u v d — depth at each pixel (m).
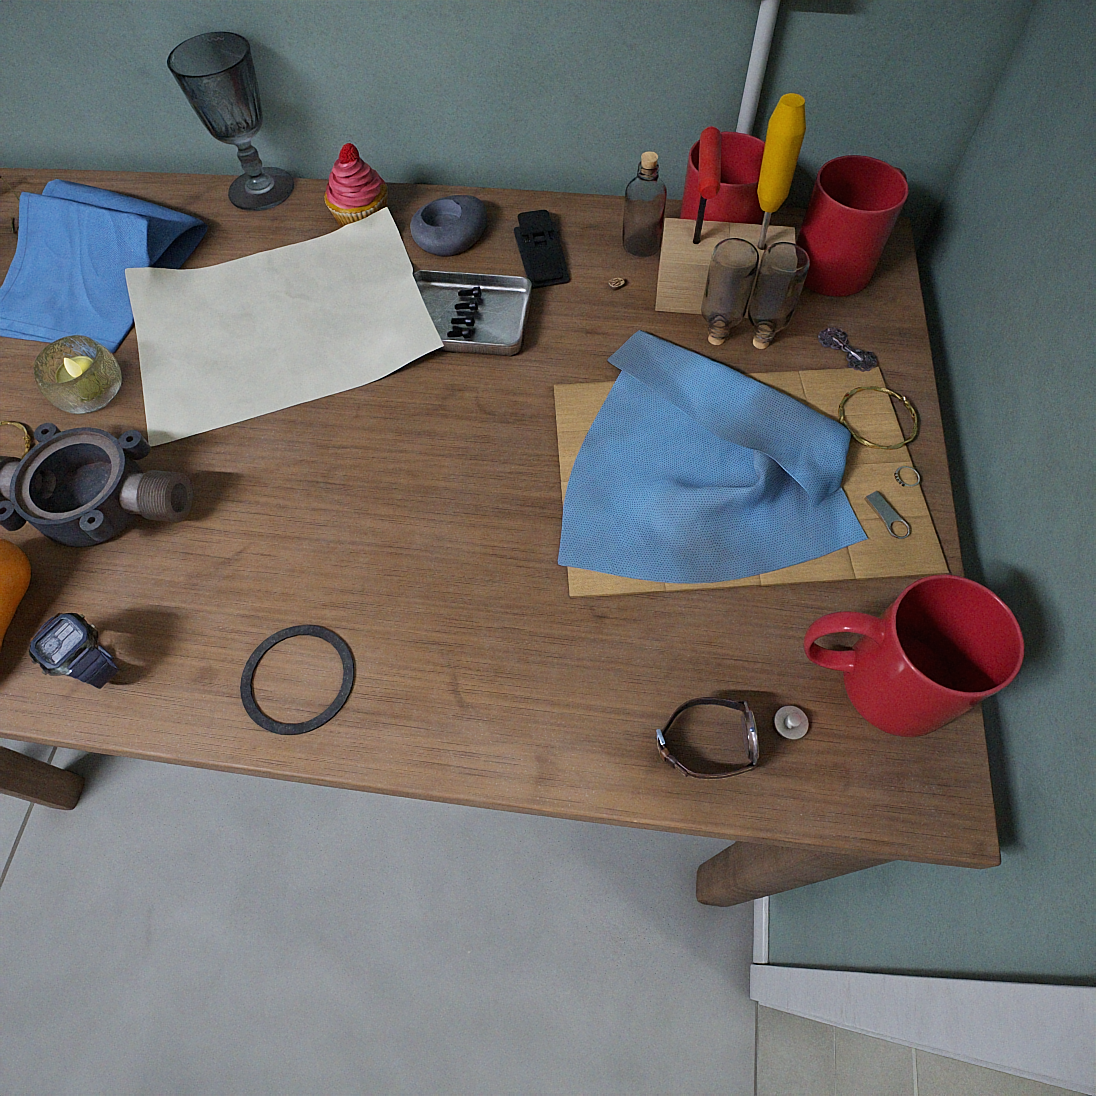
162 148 0.842
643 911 1.253
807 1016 0.936
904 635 0.559
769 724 0.534
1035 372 0.565
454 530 0.616
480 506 0.626
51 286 0.758
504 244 0.775
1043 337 0.557
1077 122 0.532
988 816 0.500
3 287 0.762
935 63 0.660
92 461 0.642
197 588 0.597
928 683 0.447
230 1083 1.149
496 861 1.296
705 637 0.566
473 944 1.236
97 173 0.856
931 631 0.539
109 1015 1.195
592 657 0.561
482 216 0.768
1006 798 0.545
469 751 0.531
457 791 0.518
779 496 0.612
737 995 1.190
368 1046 1.170
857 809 0.505
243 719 0.546
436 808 1.341
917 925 0.664
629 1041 1.164
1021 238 0.603
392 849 1.310
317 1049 1.169
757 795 0.511
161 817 1.344
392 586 0.594
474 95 0.746
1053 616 0.511
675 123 0.745
